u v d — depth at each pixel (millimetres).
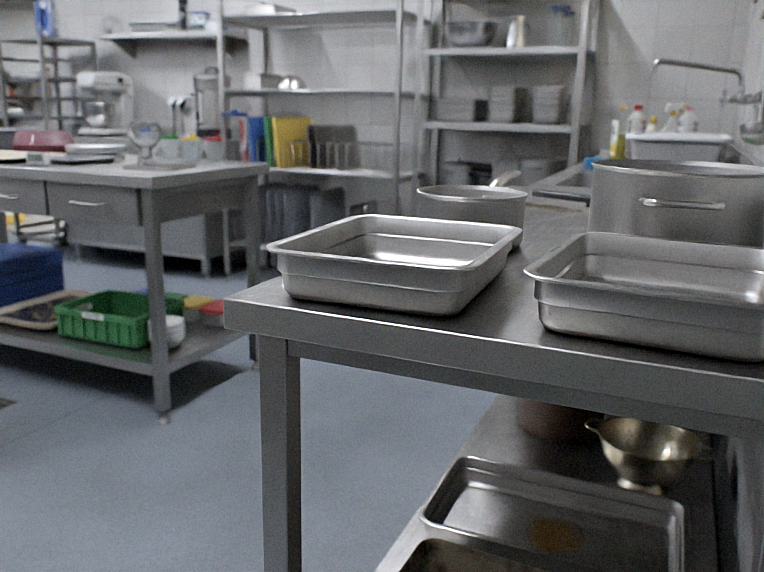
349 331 782
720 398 636
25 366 2978
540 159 3913
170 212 2442
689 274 918
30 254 3150
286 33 4482
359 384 2860
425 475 2161
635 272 949
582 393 724
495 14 3930
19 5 10837
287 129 4245
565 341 711
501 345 712
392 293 781
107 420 2489
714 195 971
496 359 717
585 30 3349
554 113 3545
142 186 2229
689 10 3539
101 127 4743
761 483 1282
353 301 805
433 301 765
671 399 654
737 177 966
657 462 1586
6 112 4851
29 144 2963
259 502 1995
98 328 2615
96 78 4619
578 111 3441
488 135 4093
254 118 4235
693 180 970
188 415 2543
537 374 703
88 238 4770
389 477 2145
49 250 3242
